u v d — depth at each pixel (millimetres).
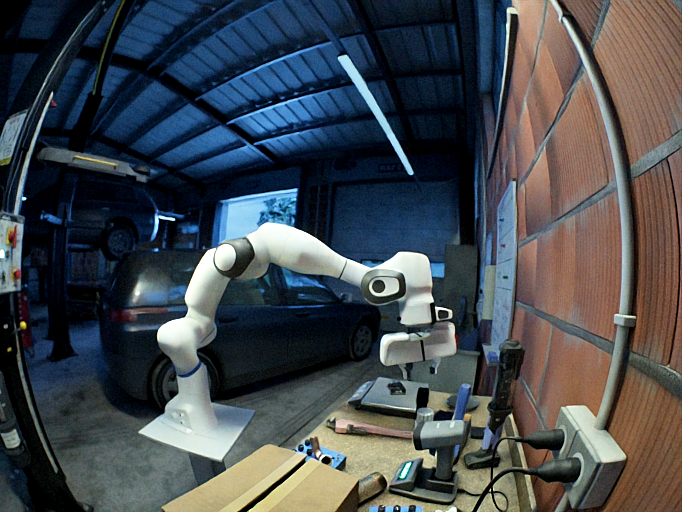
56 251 2000
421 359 674
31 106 299
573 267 474
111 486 819
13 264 407
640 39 93
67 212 2091
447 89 4080
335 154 7048
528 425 630
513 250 1110
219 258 635
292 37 3095
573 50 278
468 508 424
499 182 1595
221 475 344
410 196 6376
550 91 469
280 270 2933
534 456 511
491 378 1507
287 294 2911
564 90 387
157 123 4857
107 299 1614
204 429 737
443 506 441
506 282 1264
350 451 660
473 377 2143
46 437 499
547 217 655
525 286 918
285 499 316
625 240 245
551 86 453
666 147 138
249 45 3150
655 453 127
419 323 646
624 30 112
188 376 719
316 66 3798
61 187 1892
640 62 120
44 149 518
